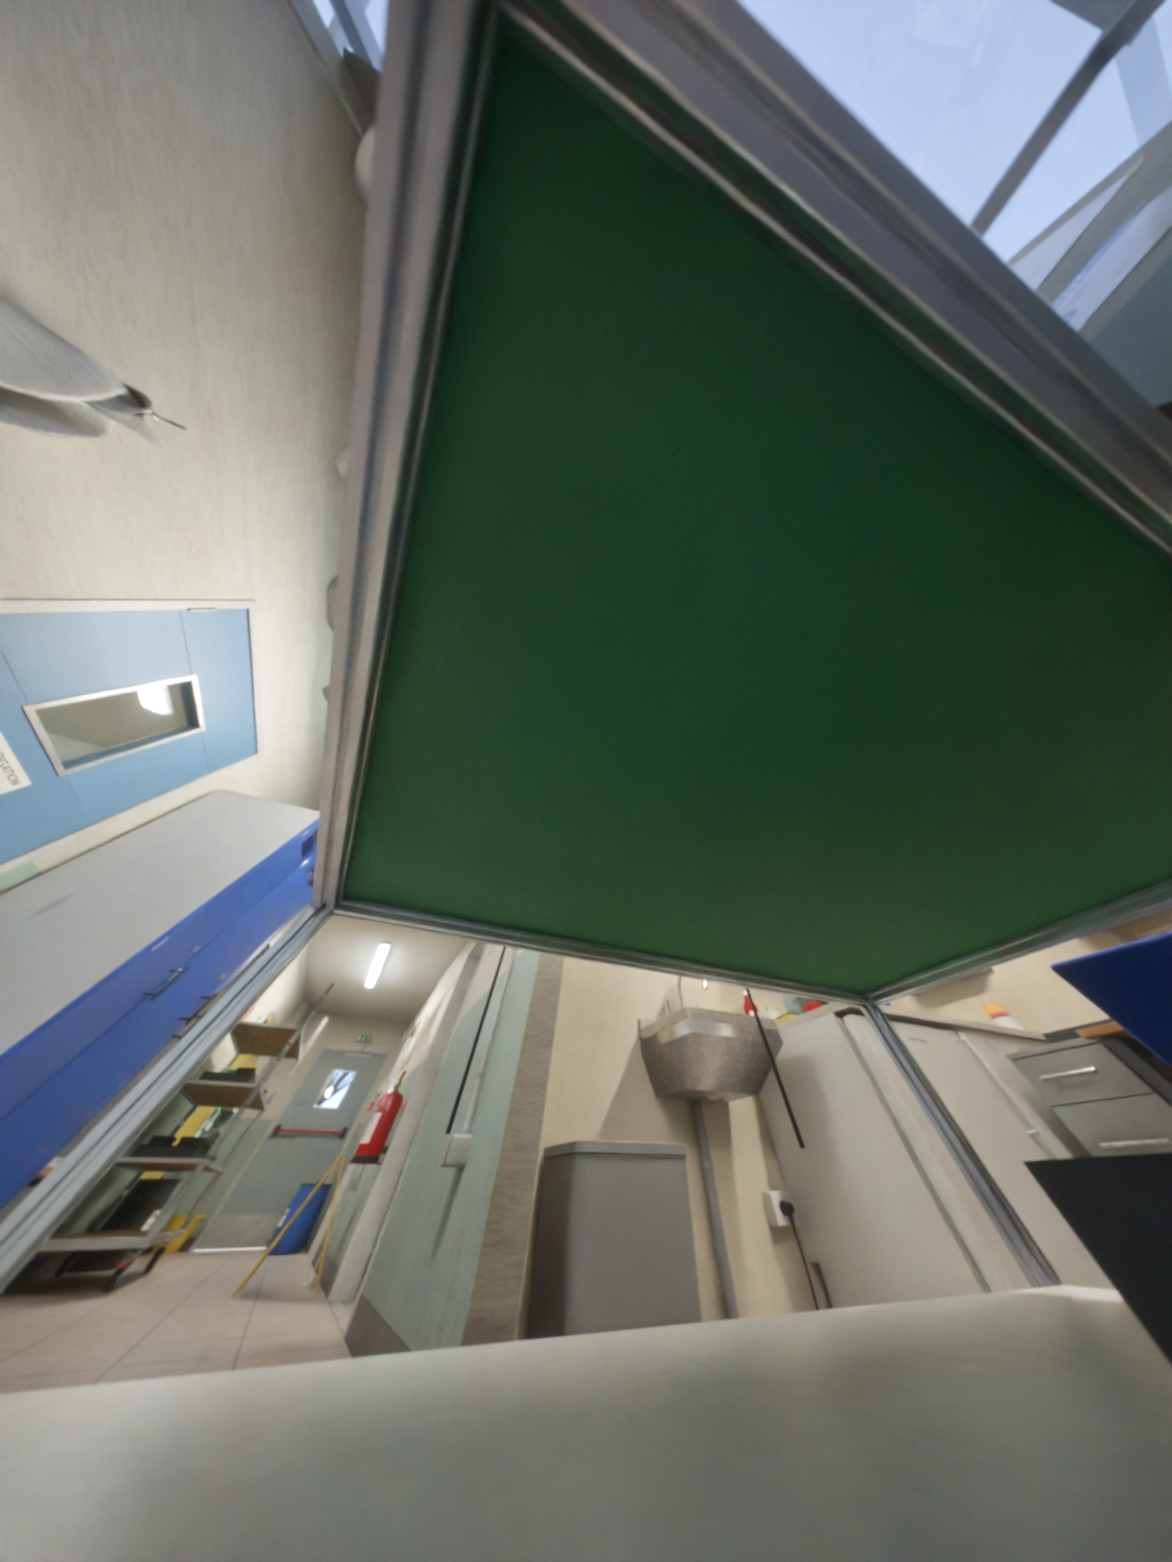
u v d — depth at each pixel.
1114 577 0.351
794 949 0.864
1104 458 0.271
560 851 0.620
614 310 0.245
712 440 0.287
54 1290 2.010
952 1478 0.185
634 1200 0.908
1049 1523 0.159
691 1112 1.346
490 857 0.630
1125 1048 1.111
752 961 0.906
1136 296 0.444
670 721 0.454
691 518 0.319
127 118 0.691
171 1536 0.155
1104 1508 0.166
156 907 1.238
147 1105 0.413
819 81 0.179
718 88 0.180
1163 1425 0.227
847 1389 0.273
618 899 0.718
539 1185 1.039
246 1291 1.952
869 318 0.245
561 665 0.406
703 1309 0.960
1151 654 0.401
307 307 1.112
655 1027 1.451
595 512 0.316
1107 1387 0.273
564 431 0.283
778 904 0.733
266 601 1.489
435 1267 0.884
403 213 0.207
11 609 0.857
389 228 0.206
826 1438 0.217
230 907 1.441
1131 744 0.480
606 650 0.395
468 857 0.629
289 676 1.825
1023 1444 0.210
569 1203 0.882
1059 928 0.778
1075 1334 0.382
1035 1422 0.231
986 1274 0.844
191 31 0.707
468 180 0.209
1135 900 0.708
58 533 0.871
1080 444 0.267
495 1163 0.864
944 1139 0.776
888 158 0.193
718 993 1.856
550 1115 1.183
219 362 0.987
